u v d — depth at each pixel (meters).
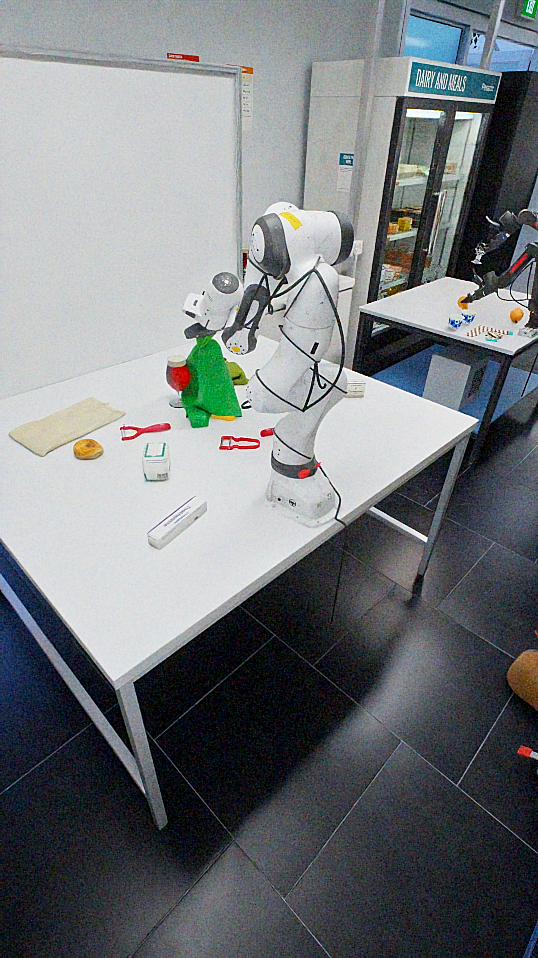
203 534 1.258
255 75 2.864
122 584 1.118
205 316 1.393
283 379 1.109
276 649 1.945
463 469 2.988
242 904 1.312
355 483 1.450
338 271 3.522
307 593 2.178
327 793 1.532
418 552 2.401
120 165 1.753
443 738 1.678
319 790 1.539
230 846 1.415
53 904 1.303
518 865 1.394
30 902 1.305
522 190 4.093
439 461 3.052
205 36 2.566
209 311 1.369
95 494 1.381
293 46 2.959
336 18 3.090
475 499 2.751
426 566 2.222
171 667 1.871
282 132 3.174
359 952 1.241
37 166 1.577
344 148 3.114
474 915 1.304
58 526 1.271
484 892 1.343
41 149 1.564
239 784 1.547
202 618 1.051
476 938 1.267
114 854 1.394
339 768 1.592
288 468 1.274
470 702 1.784
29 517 1.296
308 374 1.153
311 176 3.358
